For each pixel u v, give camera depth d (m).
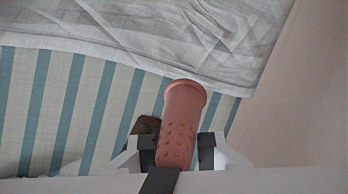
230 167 0.219
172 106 0.252
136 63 0.314
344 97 0.514
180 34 0.314
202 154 0.241
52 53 0.296
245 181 0.197
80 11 0.285
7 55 0.287
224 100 0.359
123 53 0.308
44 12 0.278
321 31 0.560
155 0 0.297
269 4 0.323
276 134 0.620
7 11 0.271
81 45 0.296
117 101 0.329
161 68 0.323
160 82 0.333
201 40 0.322
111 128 0.339
